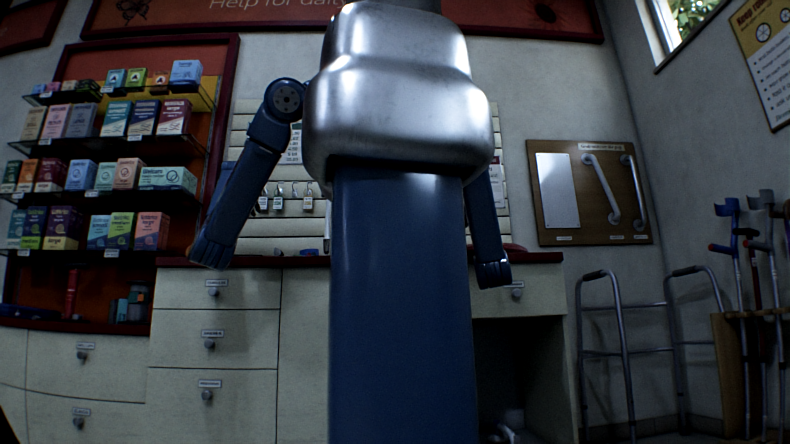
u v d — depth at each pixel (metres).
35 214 1.606
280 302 1.341
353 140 0.708
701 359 1.774
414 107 0.746
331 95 0.720
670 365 1.912
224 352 1.274
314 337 1.314
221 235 1.041
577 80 2.375
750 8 1.417
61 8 2.220
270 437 1.210
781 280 1.357
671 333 1.867
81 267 1.470
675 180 1.986
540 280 1.435
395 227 0.734
